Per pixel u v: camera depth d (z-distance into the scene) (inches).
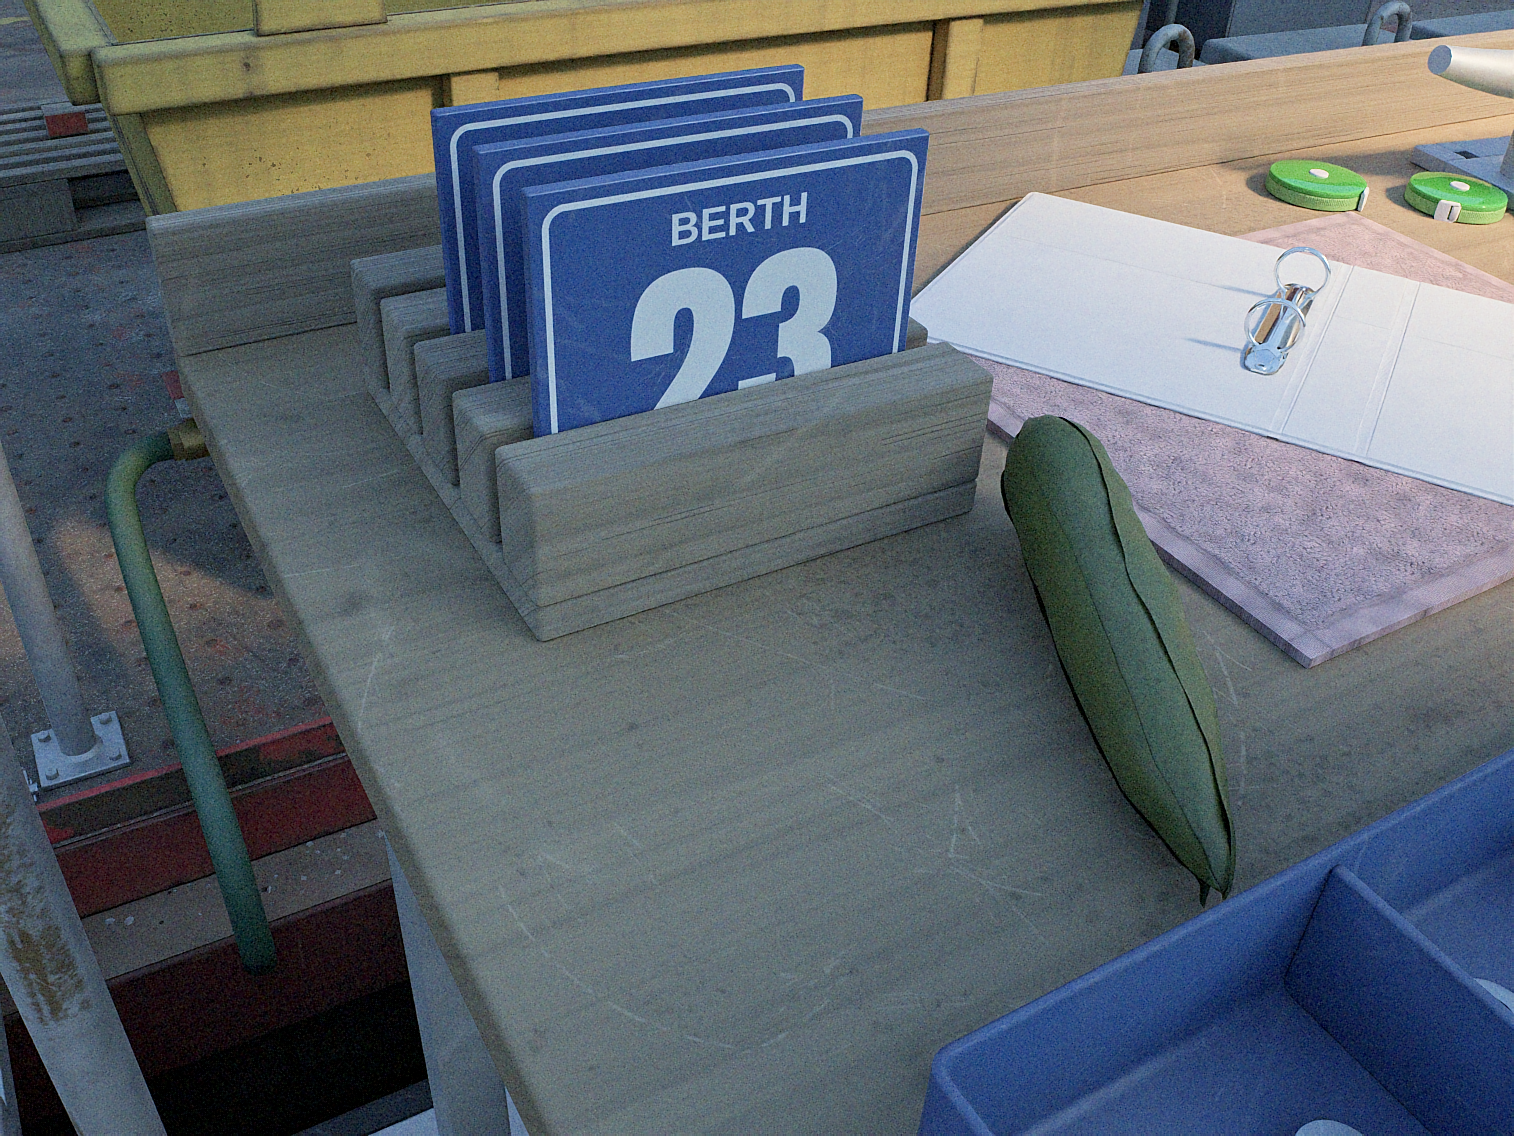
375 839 59.02
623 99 15.96
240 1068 64.26
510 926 11.73
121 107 45.58
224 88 46.96
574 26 52.19
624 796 13.05
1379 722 14.38
